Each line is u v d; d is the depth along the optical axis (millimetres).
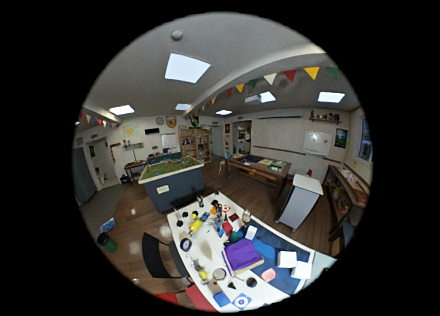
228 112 3534
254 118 3454
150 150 2865
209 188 2319
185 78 1009
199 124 4029
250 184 2427
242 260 332
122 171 2189
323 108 1340
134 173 2445
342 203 638
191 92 1562
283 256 278
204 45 436
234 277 241
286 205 986
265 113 2997
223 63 764
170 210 1499
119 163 2067
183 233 533
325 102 1024
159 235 937
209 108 2899
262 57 548
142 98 1214
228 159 2449
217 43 421
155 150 3004
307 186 792
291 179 1602
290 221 946
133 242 645
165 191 1341
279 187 1446
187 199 1690
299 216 833
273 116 2700
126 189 1938
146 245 343
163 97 1501
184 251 387
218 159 5087
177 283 341
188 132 3753
